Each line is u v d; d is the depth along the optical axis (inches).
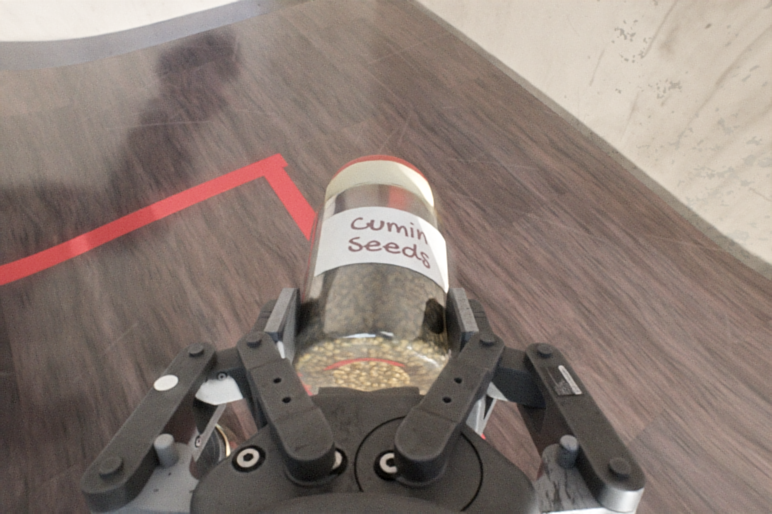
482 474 4.04
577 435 4.40
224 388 5.81
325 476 3.99
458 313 6.65
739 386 15.94
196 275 17.44
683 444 14.65
